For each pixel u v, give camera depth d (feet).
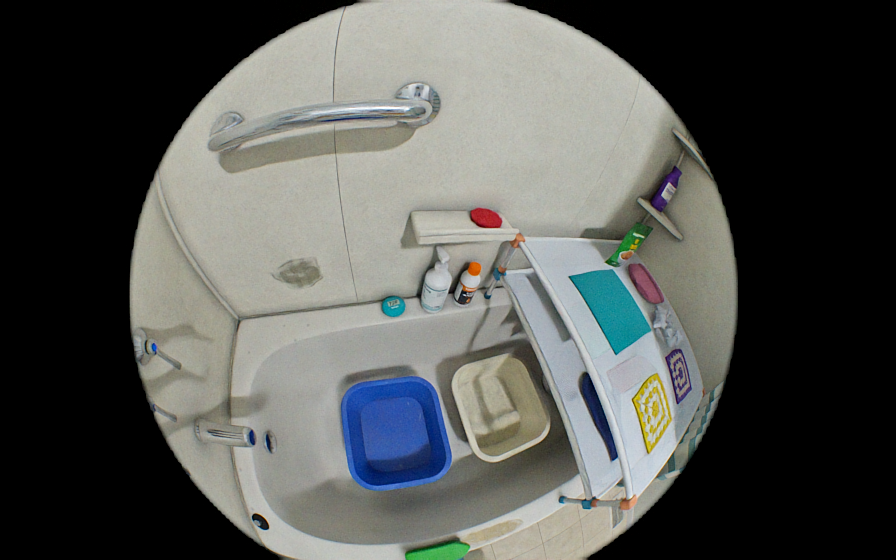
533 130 1.161
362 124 0.962
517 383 2.820
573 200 1.747
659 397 1.095
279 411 1.876
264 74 0.512
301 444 1.953
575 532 1.752
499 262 2.269
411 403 2.706
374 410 2.581
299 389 2.255
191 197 0.822
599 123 1.100
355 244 1.639
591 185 1.622
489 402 2.835
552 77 0.831
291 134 0.871
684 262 1.698
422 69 0.775
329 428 2.332
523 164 1.378
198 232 1.037
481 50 0.702
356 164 1.147
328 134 0.949
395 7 0.402
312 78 0.661
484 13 0.468
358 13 0.389
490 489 1.902
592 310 1.468
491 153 1.275
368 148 1.087
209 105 0.441
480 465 2.329
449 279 1.991
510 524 1.193
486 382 2.999
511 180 1.479
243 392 1.508
